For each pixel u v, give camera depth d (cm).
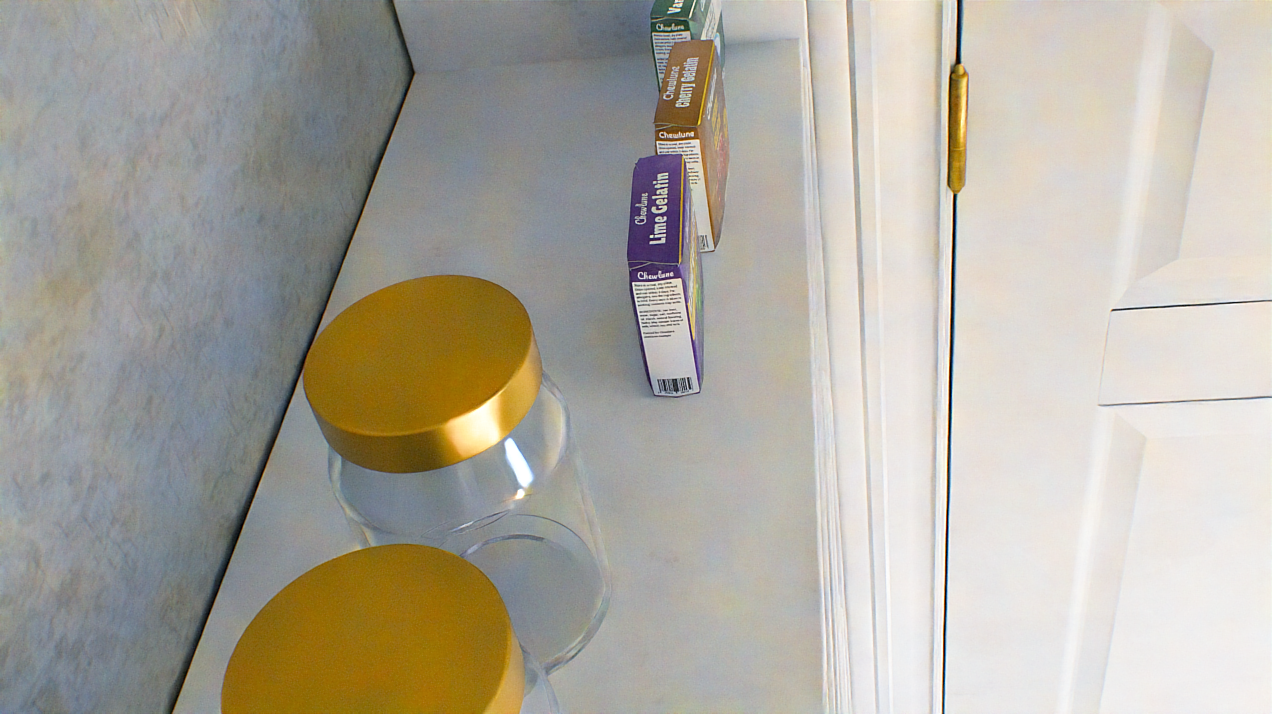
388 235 65.9
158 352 47.5
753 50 74.2
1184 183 88.7
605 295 59.8
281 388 57.8
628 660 44.9
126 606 44.4
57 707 40.3
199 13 52.2
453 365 38.2
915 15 79.9
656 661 44.7
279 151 59.1
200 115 51.8
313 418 56.5
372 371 38.5
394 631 31.3
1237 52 81.5
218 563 51.1
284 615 32.1
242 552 51.3
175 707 46.3
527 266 62.3
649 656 44.9
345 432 37.0
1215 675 127.7
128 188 46.1
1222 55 81.7
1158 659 126.6
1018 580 119.3
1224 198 89.1
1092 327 97.7
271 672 30.9
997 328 98.4
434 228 65.7
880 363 99.1
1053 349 99.5
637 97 72.2
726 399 53.7
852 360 99.0
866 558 115.6
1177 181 88.8
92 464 42.9
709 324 57.3
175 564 47.8
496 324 39.3
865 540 113.9
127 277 45.7
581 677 44.7
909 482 109.2
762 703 42.9
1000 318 97.7
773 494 49.5
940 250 92.1
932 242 92.1
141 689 45.1
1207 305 95.5
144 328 46.6
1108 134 86.0
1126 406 103.4
